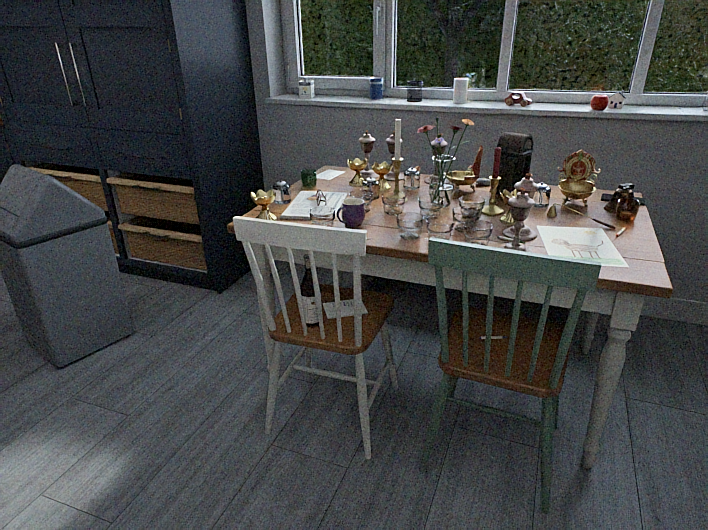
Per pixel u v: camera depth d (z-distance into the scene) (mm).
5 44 2697
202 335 2534
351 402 2076
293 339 1712
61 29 2514
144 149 2637
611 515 1603
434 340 2459
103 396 2142
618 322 1490
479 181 2179
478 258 1294
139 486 1730
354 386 2165
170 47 2332
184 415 2029
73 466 1814
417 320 2622
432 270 1654
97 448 1886
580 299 1251
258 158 3071
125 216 3008
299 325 1775
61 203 2117
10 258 2143
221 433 1937
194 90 2459
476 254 1293
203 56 2484
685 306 2537
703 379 2178
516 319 1374
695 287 2498
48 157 2919
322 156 2944
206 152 2609
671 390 2117
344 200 1795
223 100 2677
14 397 2151
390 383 2180
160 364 2329
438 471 1759
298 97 2906
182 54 2350
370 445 1802
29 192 2071
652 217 2437
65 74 2583
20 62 2711
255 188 3088
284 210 1954
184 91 2402
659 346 2391
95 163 2806
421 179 2288
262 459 1820
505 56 2548
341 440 1893
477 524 1579
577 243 1629
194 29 2400
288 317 1823
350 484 1717
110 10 2368
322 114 2837
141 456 1846
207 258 2794
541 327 1356
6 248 2127
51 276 2163
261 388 2165
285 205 2006
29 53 2663
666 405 2038
